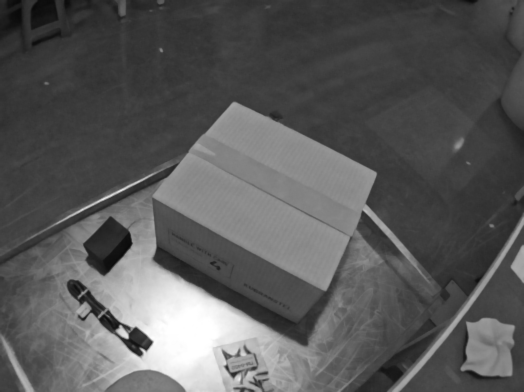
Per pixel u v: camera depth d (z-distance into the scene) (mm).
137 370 616
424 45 2950
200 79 2229
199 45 2411
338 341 713
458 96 2629
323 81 2401
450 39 3150
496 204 2098
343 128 2195
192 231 641
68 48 2239
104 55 2237
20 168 1706
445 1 3728
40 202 1632
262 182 672
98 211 779
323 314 739
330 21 2851
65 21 2197
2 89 1971
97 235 696
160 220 670
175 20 2540
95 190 1719
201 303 714
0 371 1169
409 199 1993
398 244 824
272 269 608
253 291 698
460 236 1918
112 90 2078
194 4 2695
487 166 2266
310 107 2244
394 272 815
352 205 679
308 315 734
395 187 2021
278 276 615
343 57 2594
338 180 704
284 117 2162
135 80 2148
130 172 1804
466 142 2349
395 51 2784
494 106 2685
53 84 2044
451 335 748
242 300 730
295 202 661
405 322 753
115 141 1888
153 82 2159
